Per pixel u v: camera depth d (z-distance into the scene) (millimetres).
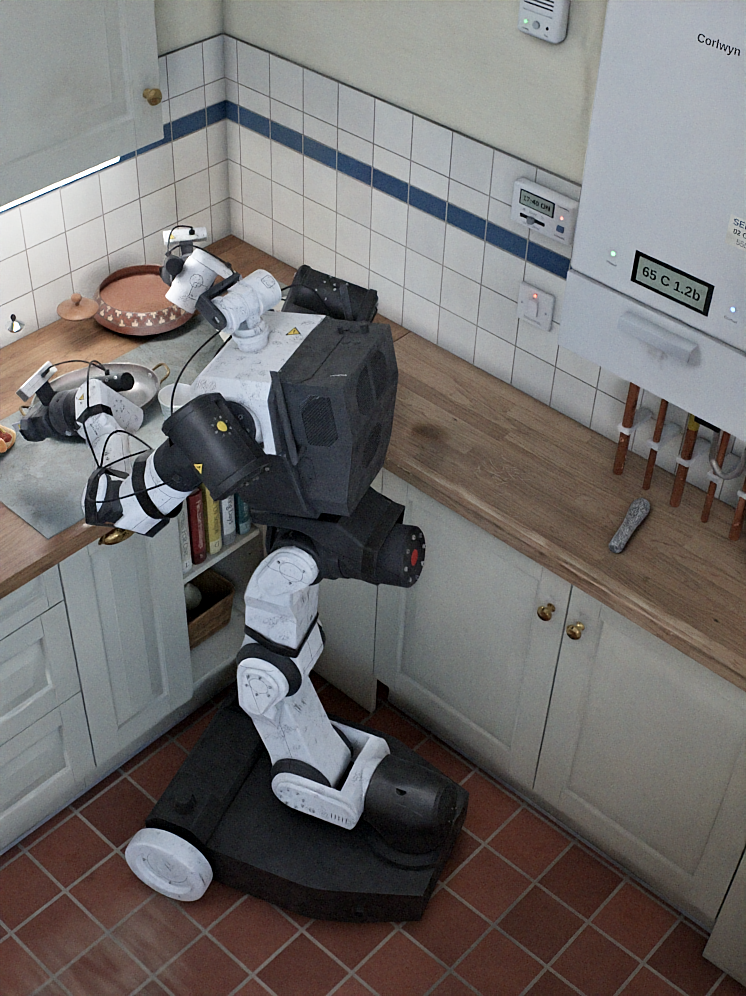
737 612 2428
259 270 2170
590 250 2200
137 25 2423
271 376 2042
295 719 2747
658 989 2814
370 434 2208
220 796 2934
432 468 2708
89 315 2901
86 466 2672
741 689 2380
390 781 2787
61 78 2353
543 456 2749
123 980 2792
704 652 2357
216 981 2799
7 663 2620
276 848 2862
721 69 1864
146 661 2977
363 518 2342
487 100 2587
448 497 2658
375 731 3114
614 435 2783
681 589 2468
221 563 3343
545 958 2865
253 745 3044
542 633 2710
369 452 2241
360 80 2801
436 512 2761
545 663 2752
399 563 2320
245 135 3144
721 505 2651
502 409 2864
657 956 2874
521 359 2866
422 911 2853
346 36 2766
